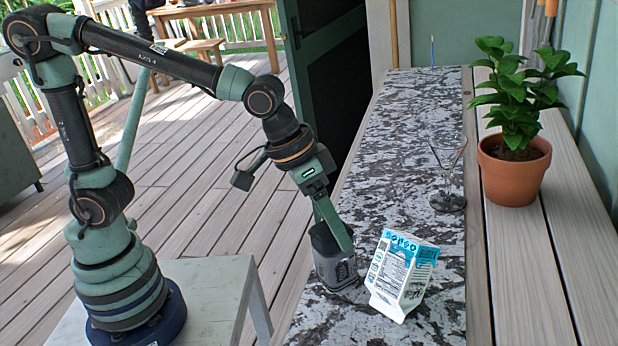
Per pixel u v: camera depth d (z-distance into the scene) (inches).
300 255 82.00
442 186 34.50
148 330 30.83
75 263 29.18
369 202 34.11
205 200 104.09
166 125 150.19
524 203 30.88
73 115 24.50
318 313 25.37
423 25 69.59
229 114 150.24
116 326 29.91
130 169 124.73
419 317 24.07
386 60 73.37
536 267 26.08
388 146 41.49
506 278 25.70
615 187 29.82
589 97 37.50
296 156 22.59
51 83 22.95
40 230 103.69
